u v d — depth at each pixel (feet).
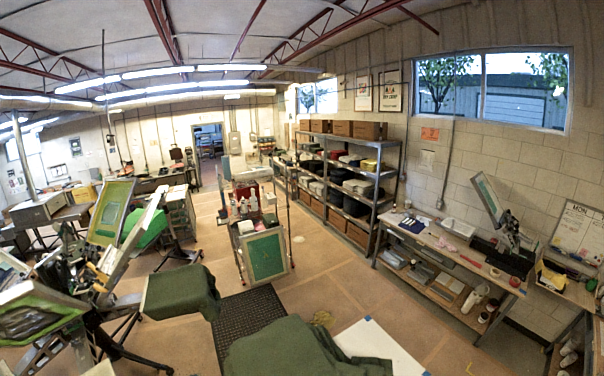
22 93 3.143
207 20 5.853
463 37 4.489
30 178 5.931
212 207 15.246
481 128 4.866
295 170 15.656
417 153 7.441
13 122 4.501
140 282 7.050
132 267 7.890
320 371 2.141
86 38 3.985
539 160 3.284
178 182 18.662
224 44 8.659
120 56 6.622
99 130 13.335
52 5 1.766
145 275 7.546
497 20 3.286
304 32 8.230
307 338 2.749
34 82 4.554
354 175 10.775
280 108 20.255
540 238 3.276
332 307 6.540
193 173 19.243
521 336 3.118
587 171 1.967
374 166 8.172
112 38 4.849
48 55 3.655
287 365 2.244
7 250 3.125
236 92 16.016
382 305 6.328
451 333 4.461
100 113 10.979
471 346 3.731
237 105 19.654
